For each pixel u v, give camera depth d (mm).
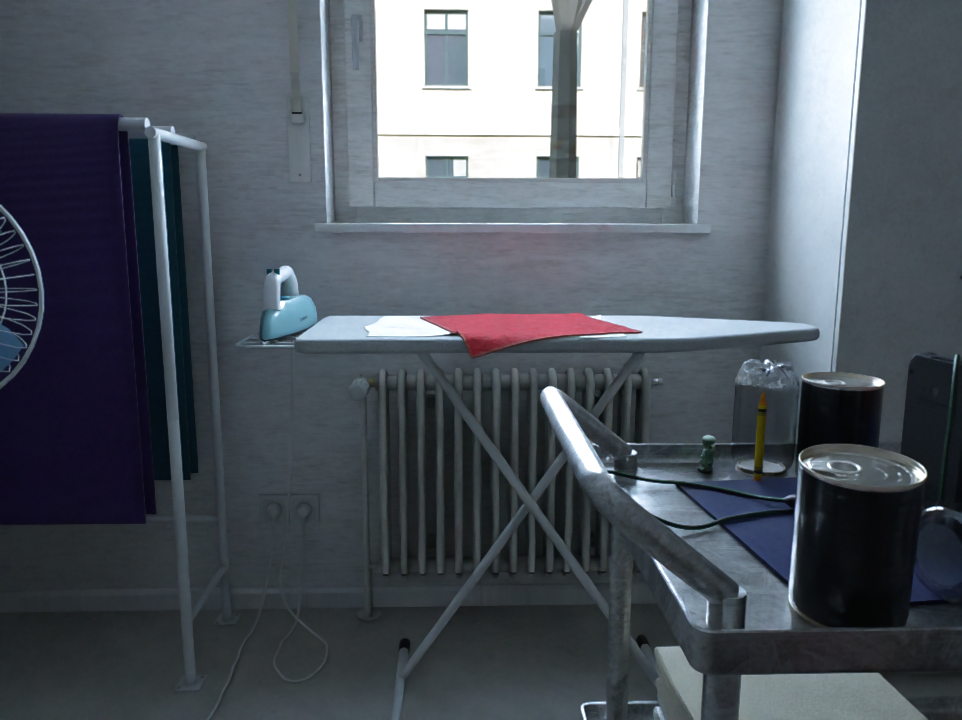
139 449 1720
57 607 2190
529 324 1667
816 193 1793
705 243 2086
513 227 2033
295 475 2160
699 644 471
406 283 2079
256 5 1948
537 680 1869
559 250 2077
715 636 467
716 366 2146
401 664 1891
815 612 509
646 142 2150
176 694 1811
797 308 1895
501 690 1829
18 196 1619
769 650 469
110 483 1731
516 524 1782
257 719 1720
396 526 2195
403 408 2011
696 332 1588
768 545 630
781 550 621
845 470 511
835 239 1704
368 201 2147
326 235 2051
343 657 1965
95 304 1663
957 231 1664
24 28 1940
